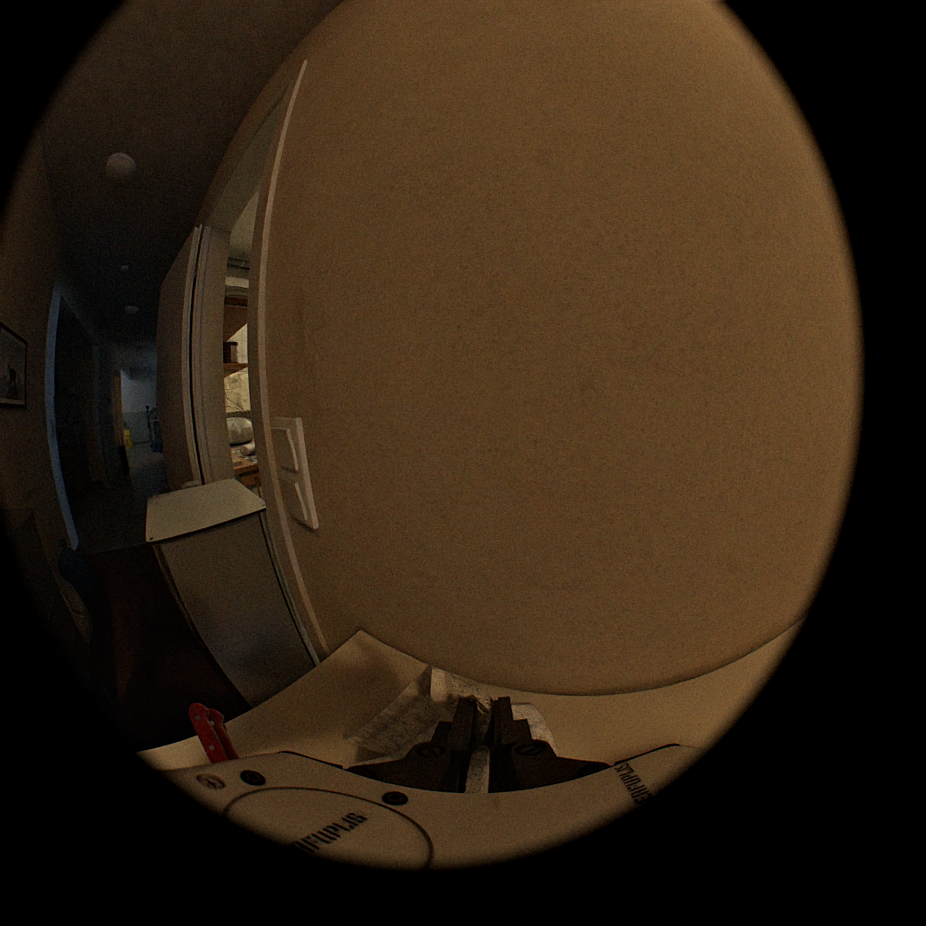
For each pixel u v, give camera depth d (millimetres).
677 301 112
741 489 70
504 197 179
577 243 151
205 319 966
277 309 368
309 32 516
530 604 165
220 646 353
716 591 63
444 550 212
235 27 317
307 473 322
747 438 73
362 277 261
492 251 187
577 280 154
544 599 159
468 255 198
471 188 194
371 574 267
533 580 166
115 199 671
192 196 1183
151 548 1098
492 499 189
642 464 127
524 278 175
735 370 83
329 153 308
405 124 231
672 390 116
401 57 235
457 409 206
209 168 1046
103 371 2136
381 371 248
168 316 1029
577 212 149
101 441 1789
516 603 172
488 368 191
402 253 233
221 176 894
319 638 357
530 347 174
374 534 260
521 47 147
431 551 220
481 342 194
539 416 171
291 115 419
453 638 205
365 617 282
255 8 279
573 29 108
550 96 144
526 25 136
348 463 278
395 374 239
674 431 114
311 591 362
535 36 135
